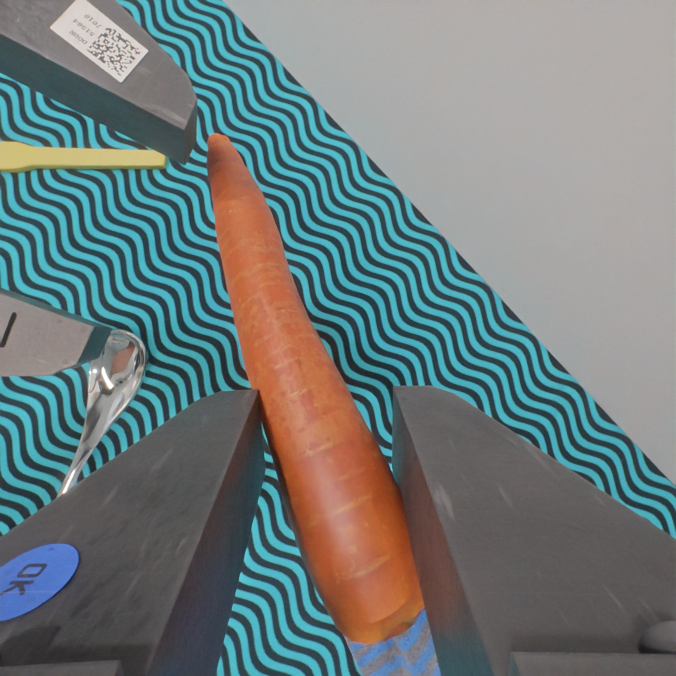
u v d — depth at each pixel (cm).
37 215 38.2
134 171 39.3
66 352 9.9
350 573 8.1
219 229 13.5
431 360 38.5
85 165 38.3
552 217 27.1
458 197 33.9
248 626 34.4
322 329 38.3
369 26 28.2
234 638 34.2
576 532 5.8
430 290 39.5
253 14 39.5
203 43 41.7
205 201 39.4
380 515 8.6
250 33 42.2
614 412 37.6
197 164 39.8
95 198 38.7
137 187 39.1
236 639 34.2
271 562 35.2
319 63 36.3
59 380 36.2
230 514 7.5
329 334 38.3
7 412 35.6
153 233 38.6
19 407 35.7
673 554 5.4
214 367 37.2
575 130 21.6
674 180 19.4
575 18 18.0
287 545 35.5
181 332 37.5
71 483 32.5
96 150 38.4
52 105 39.8
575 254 27.8
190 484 7.0
